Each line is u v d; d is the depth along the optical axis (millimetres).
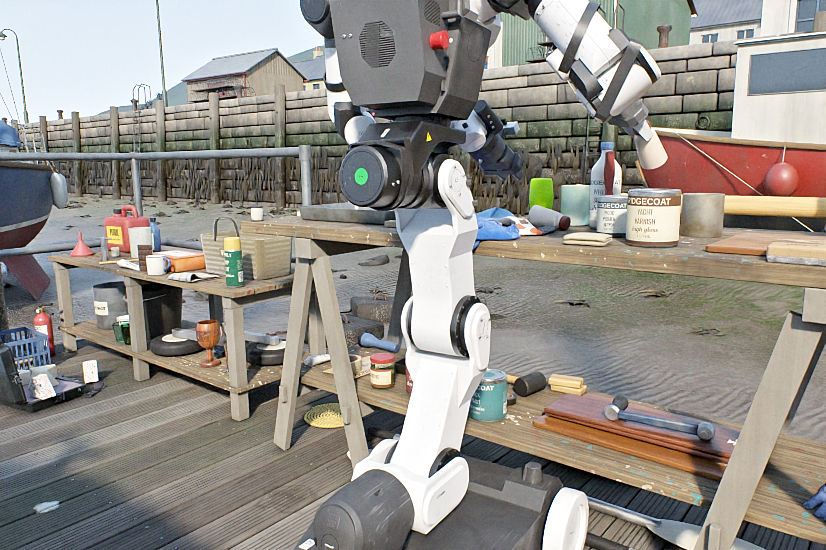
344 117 1436
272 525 1746
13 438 2325
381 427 2383
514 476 1570
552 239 1521
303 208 2105
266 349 2711
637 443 1584
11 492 1938
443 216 1405
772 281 1142
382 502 1224
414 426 1439
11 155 3201
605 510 1769
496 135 1561
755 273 1158
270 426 2406
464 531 1413
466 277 1435
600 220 1556
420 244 1388
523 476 1549
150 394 2756
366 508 1194
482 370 1461
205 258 2743
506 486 1544
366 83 1210
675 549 1618
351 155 1171
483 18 1220
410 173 1179
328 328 1954
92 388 2840
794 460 1515
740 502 1258
